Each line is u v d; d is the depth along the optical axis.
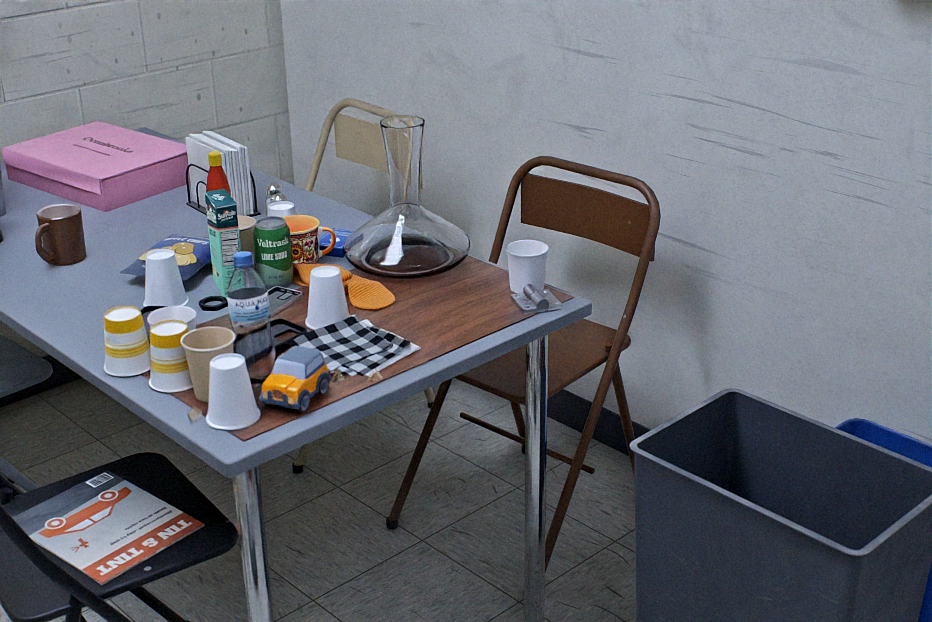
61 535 2.074
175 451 3.193
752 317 2.726
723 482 2.304
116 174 2.647
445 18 3.155
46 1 3.168
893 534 1.841
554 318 2.146
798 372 2.679
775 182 2.576
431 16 3.191
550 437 3.226
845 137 2.426
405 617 2.586
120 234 2.534
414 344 2.047
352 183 3.660
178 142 3.089
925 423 2.488
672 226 2.814
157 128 3.495
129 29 3.347
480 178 3.241
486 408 3.367
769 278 2.661
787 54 2.465
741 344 2.771
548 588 2.665
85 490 2.195
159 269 2.176
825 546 1.833
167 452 3.189
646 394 3.035
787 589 1.919
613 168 2.892
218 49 3.554
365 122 3.228
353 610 2.609
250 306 1.873
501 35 3.028
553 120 2.986
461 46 3.143
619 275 2.981
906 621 2.033
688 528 2.036
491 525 2.877
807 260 2.576
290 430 1.819
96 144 2.836
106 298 2.250
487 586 2.674
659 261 2.875
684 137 2.714
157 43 3.417
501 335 2.089
